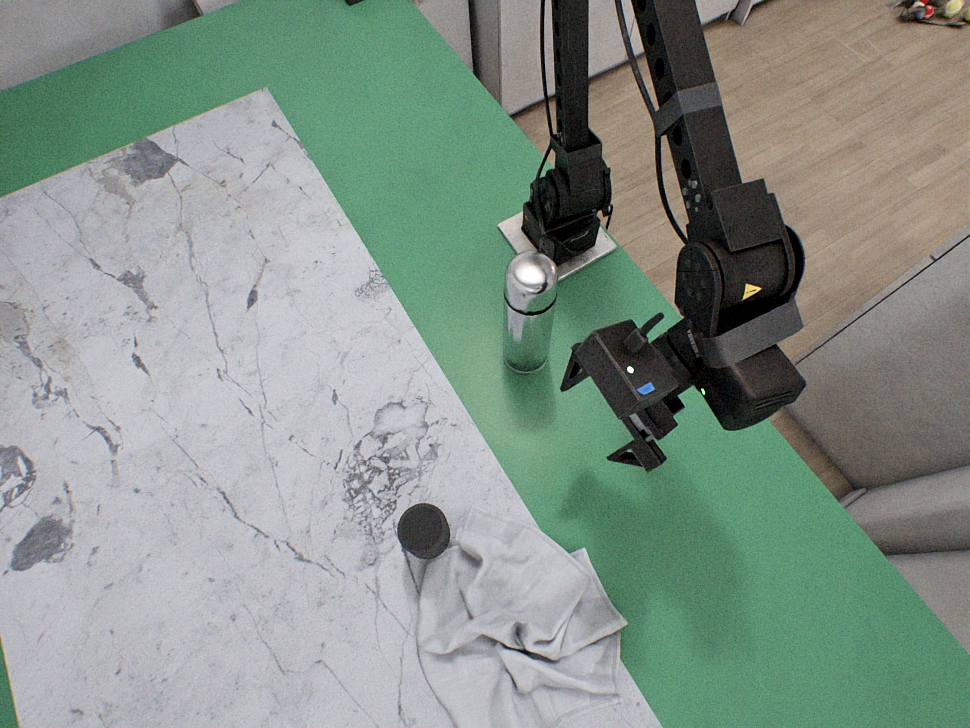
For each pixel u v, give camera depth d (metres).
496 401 0.783
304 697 0.639
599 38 1.961
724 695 0.632
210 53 1.093
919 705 0.624
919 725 0.617
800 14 2.312
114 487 0.743
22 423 0.783
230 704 0.637
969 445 1.120
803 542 0.698
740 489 0.726
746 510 0.715
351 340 0.827
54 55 1.615
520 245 0.878
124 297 0.865
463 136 0.990
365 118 1.013
